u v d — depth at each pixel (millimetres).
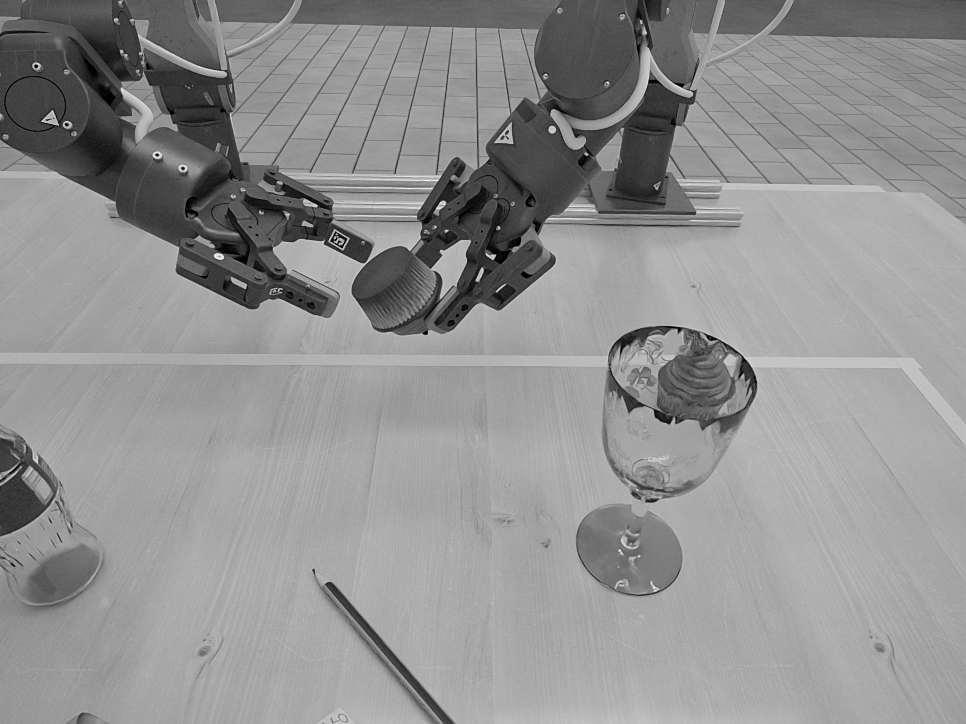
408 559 423
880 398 563
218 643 375
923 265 754
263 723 341
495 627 387
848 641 386
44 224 779
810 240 797
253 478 474
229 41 4854
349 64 4418
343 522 445
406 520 447
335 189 870
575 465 492
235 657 369
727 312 664
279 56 4541
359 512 452
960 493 479
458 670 366
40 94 363
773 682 365
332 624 386
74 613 387
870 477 490
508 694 356
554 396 554
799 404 554
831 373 589
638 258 750
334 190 871
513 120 426
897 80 4455
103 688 353
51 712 343
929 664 376
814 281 718
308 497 461
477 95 3942
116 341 600
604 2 350
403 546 431
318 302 431
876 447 515
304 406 536
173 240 440
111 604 393
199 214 429
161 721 341
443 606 397
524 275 434
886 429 532
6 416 518
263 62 4403
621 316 654
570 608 398
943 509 467
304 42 4889
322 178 861
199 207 432
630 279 712
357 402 542
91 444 496
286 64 4377
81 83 367
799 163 3164
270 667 365
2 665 362
